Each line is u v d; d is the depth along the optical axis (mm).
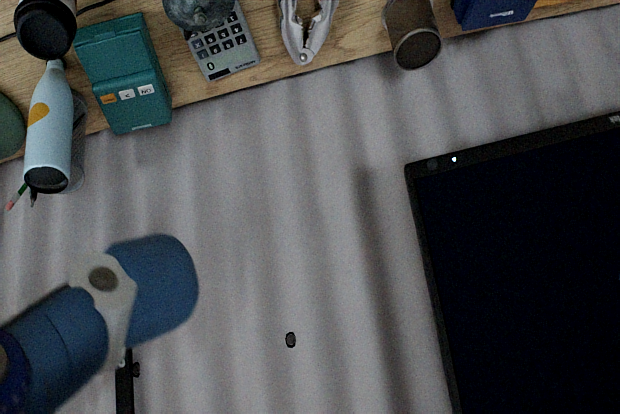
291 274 700
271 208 742
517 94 751
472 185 517
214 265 712
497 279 481
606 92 737
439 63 790
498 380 449
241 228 723
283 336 674
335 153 747
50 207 788
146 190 759
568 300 465
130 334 111
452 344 465
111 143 796
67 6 468
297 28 667
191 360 675
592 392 433
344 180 727
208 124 797
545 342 454
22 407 79
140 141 801
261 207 735
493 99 751
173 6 508
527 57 774
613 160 508
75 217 764
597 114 733
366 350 647
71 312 96
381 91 770
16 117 683
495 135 723
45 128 574
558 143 522
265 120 795
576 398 433
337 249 709
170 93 746
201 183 752
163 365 666
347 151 742
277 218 736
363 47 748
